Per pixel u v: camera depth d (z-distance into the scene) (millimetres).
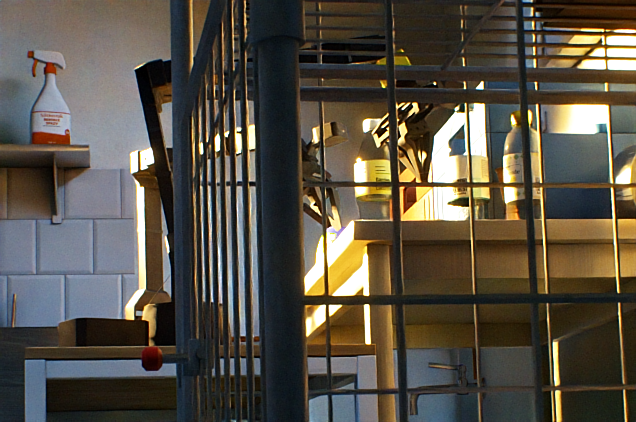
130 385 2465
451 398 4214
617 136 2496
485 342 3226
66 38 4212
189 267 1478
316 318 2775
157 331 2221
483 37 3926
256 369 2054
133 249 4142
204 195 1300
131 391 2590
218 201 4204
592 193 2475
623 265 2254
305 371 826
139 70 2311
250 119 4251
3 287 4078
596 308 2843
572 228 2214
